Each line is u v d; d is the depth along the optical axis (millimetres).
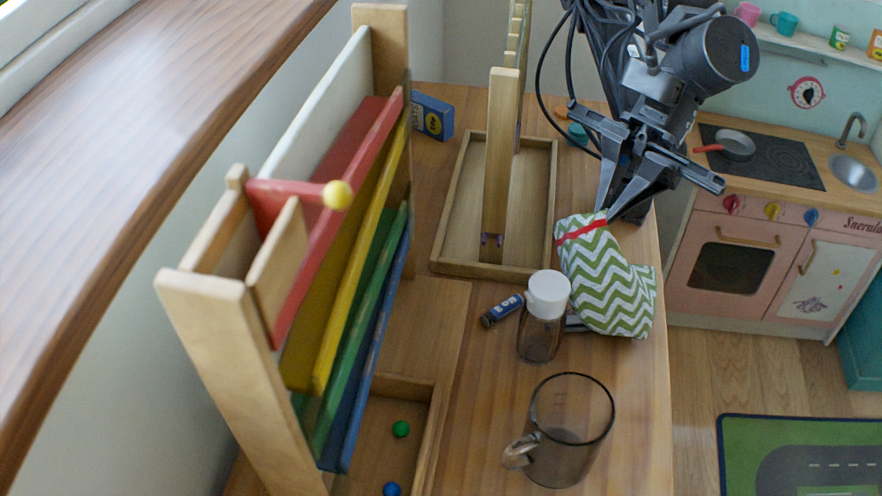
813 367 1459
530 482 492
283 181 280
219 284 235
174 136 378
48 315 264
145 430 384
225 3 554
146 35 508
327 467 423
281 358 354
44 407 246
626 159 564
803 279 1353
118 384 350
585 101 942
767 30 1184
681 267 1404
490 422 537
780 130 1374
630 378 570
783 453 1271
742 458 1273
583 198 766
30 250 298
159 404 404
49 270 287
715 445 1309
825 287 1356
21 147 377
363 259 407
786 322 1471
